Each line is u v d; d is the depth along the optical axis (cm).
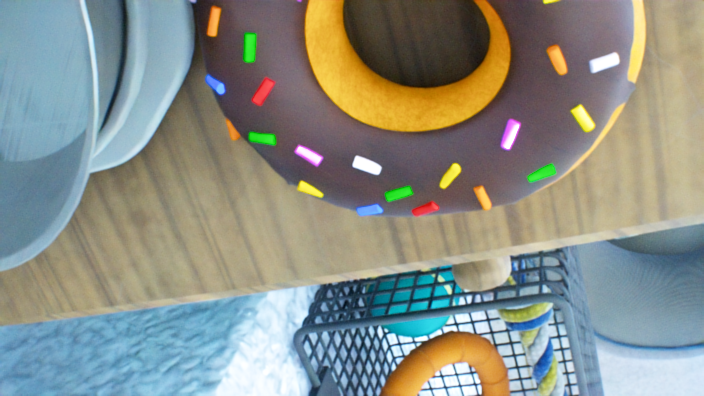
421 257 22.5
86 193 24.2
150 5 19.2
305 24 16.0
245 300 46.9
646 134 19.0
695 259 99.5
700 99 18.2
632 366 122.5
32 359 49.1
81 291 26.6
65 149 21.6
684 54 17.7
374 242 22.6
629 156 19.4
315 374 49.2
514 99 15.8
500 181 16.5
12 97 21.3
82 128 21.3
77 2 14.9
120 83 20.6
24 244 19.0
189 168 22.7
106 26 17.1
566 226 20.9
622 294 96.3
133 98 20.4
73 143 21.4
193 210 23.5
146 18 19.2
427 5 18.7
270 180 22.3
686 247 101.7
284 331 47.8
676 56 17.8
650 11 17.4
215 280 24.8
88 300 26.7
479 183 16.6
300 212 22.6
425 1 18.6
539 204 20.7
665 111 18.6
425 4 18.7
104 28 16.8
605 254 100.2
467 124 16.4
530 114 15.7
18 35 20.2
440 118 17.0
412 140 16.9
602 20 14.5
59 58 20.3
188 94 21.5
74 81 20.5
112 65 18.1
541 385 59.0
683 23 17.3
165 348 44.8
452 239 21.9
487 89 16.5
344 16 19.3
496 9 15.1
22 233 19.6
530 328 55.1
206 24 15.9
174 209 23.7
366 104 17.5
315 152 17.2
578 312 48.9
